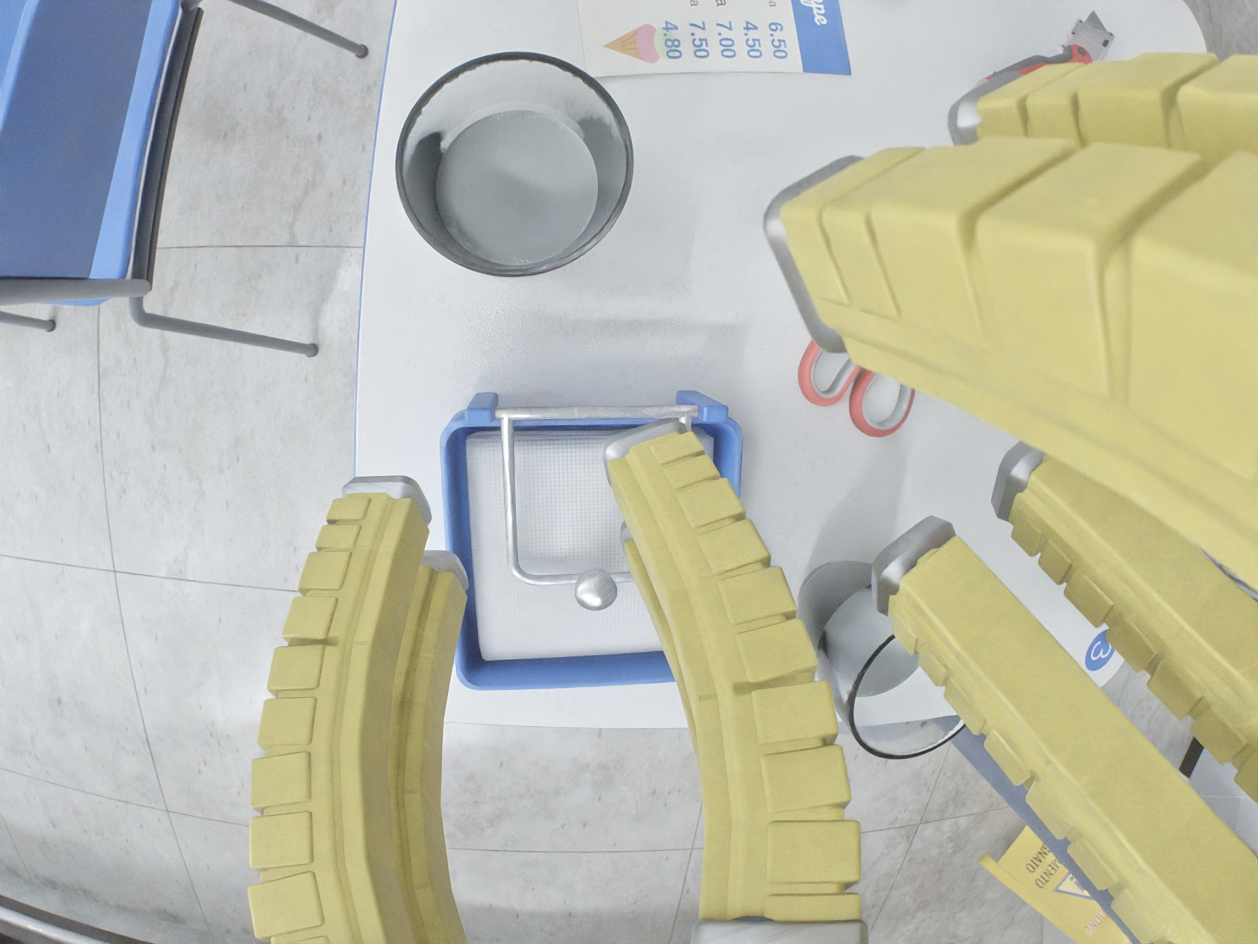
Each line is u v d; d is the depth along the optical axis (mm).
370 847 98
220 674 1146
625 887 1383
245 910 1304
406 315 332
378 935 87
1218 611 74
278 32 884
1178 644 79
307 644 123
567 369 349
